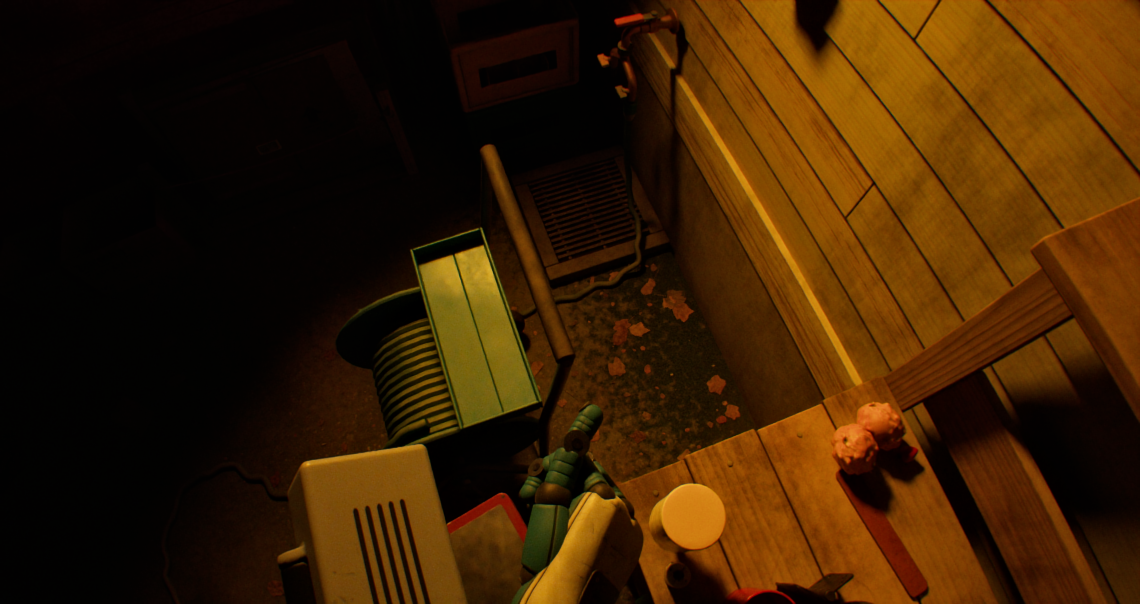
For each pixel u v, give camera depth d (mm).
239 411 1698
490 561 741
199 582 1488
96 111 1810
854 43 825
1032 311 562
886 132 835
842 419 839
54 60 1577
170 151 1761
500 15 2431
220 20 1726
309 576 353
